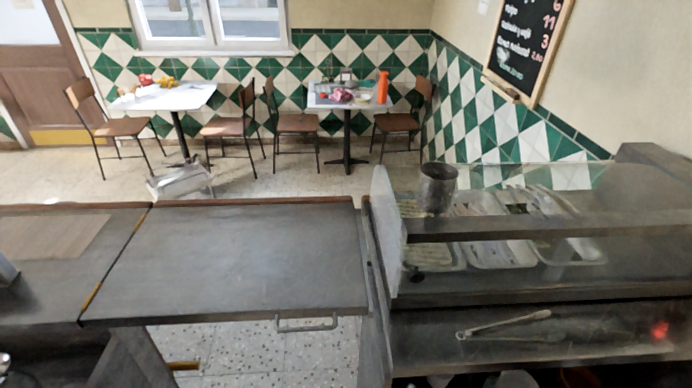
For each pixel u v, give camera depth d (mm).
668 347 750
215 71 3250
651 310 828
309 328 789
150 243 987
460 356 725
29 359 854
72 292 842
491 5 2033
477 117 2252
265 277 891
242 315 813
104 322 793
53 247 965
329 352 1811
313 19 3046
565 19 1406
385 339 768
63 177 3137
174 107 2637
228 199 1160
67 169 3251
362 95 2843
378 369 806
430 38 3163
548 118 1548
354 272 910
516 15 1753
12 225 1038
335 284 876
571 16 1392
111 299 828
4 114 3340
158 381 1152
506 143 1905
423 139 3463
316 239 1012
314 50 3200
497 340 757
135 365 1017
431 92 2905
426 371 716
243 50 3179
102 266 913
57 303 816
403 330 773
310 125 3095
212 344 1837
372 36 3162
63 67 3151
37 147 3594
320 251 972
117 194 2936
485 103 2137
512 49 1798
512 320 776
